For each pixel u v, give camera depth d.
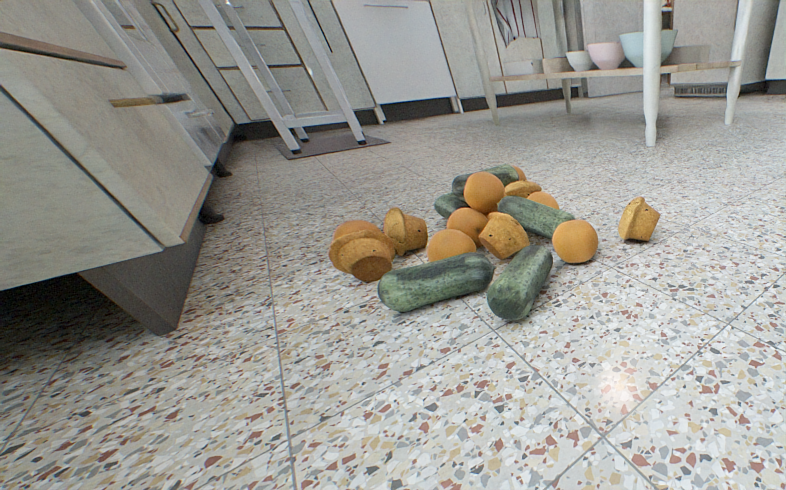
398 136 1.798
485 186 0.534
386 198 0.856
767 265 0.474
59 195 0.333
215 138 0.946
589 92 3.215
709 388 0.303
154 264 0.467
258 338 0.404
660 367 0.327
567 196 0.783
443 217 0.715
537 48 2.880
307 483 0.252
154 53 0.792
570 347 0.358
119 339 0.419
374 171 1.125
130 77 0.587
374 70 2.221
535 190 0.663
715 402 0.290
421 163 1.187
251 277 0.537
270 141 1.942
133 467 0.272
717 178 0.830
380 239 0.497
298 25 1.918
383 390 0.324
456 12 2.393
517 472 0.250
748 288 0.430
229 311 0.457
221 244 0.662
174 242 0.397
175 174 0.512
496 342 0.372
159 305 0.424
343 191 0.937
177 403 0.326
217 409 0.317
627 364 0.333
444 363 0.350
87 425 0.310
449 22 2.389
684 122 1.612
